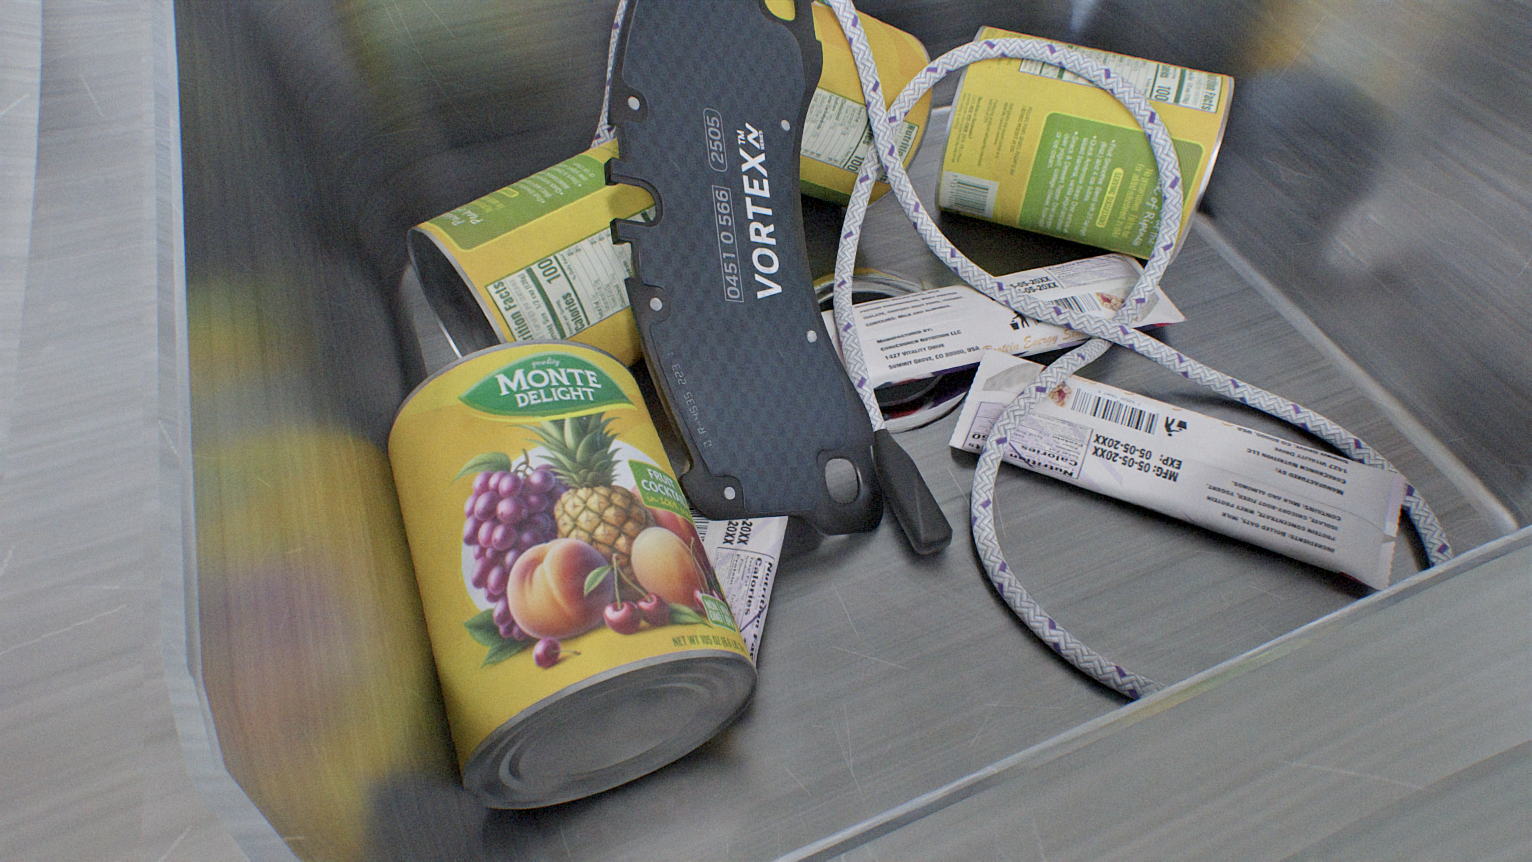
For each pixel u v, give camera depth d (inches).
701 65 12.31
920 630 11.92
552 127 16.07
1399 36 12.89
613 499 9.32
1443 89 12.53
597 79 15.81
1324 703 4.42
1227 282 16.00
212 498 5.47
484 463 9.41
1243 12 15.05
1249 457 12.80
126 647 4.51
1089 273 15.31
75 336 5.78
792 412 12.17
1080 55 14.34
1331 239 14.60
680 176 11.76
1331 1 13.64
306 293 9.66
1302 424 13.89
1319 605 12.20
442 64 14.68
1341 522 12.34
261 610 5.60
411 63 14.46
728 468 11.38
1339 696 4.44
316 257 10.77
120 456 5.22
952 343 14.19
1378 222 13.80
